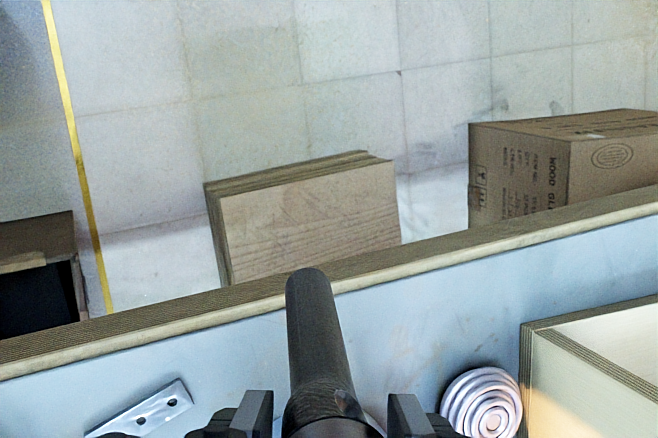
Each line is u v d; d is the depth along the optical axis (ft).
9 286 3.384
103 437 0.410
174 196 3.902
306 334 0.705
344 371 0.645
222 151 3.948
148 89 3.721
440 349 1.545
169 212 3.911
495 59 4.492
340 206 3.765
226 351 1.351
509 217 4.227
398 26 4.186
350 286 1.439
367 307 1.450
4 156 3.529
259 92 3.952
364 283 1.450
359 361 1.472
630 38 4.864
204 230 4.011
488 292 1.561
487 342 1.591
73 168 3.666
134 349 1.281
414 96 4.331
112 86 3.650
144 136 3.767
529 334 1.585
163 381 1.315
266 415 0.508
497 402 1.493
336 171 3.744
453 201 4.612
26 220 3.578
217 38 3.799
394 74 4.246
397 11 4.163
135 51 3.654
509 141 4.126
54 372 1.234
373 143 4.296
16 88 3.481
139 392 1.302
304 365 0.650
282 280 1.464
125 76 3.663
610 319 1.653
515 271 1.577
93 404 1.274
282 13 3.904
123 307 3.932
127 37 3.624
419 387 1.547
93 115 3.646
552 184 3.818
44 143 3.586
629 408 1.318
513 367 1.638
